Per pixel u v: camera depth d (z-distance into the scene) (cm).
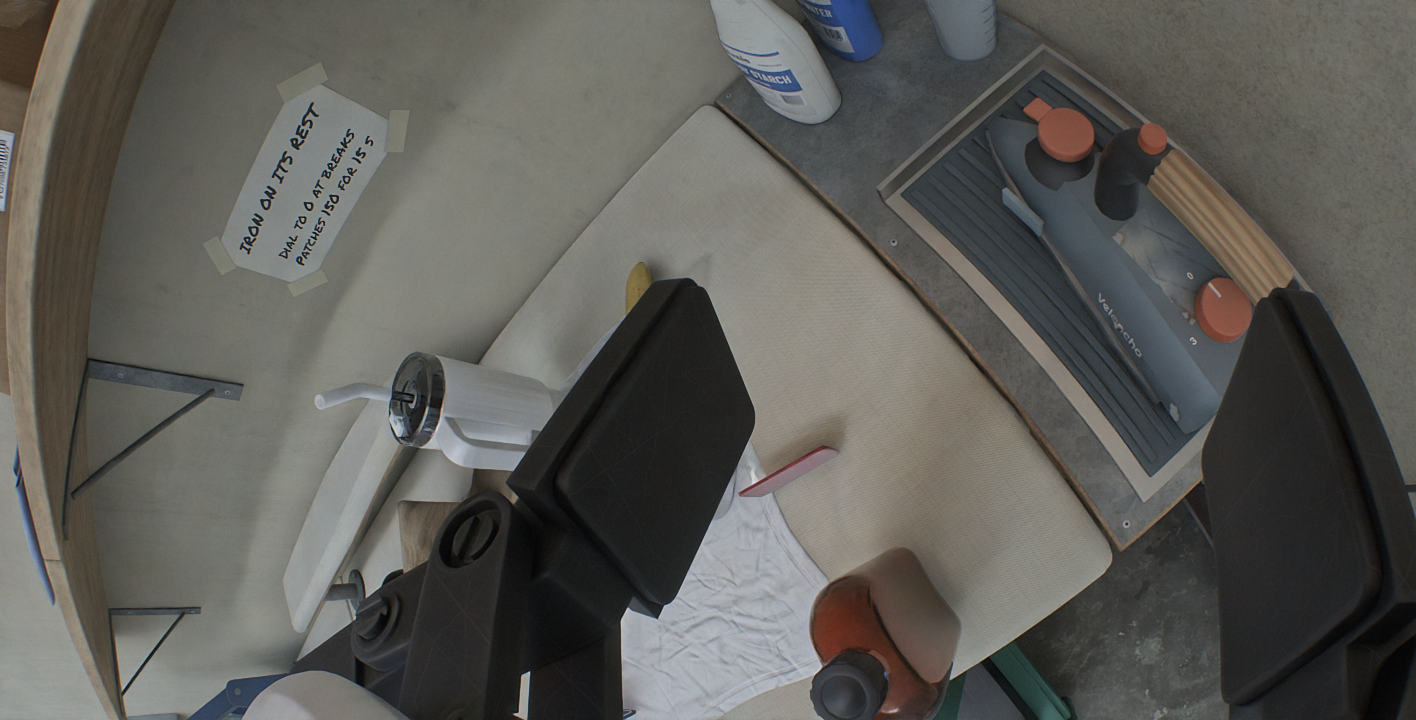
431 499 72.4
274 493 64.7
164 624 65.2
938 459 39.2
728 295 50.1
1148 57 28.4
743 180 50.7
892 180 41.9
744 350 48.6
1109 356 33.2
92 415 33.5
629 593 6.8
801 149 49.4
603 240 59.5
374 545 81.9
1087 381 34.3
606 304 57.9
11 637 32.1
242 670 97.1
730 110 54.4
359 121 36.5
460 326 64.8
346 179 40.1
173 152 25.6
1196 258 25.0
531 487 5.3
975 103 38.3
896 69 44.9
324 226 42.2
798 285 46.6
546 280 63.7
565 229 62.2
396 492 78.5
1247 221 17.3
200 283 36.2
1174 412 28.2
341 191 40.7
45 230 10.6
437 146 43.7
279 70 27.9
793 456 45.2
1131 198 25.8
